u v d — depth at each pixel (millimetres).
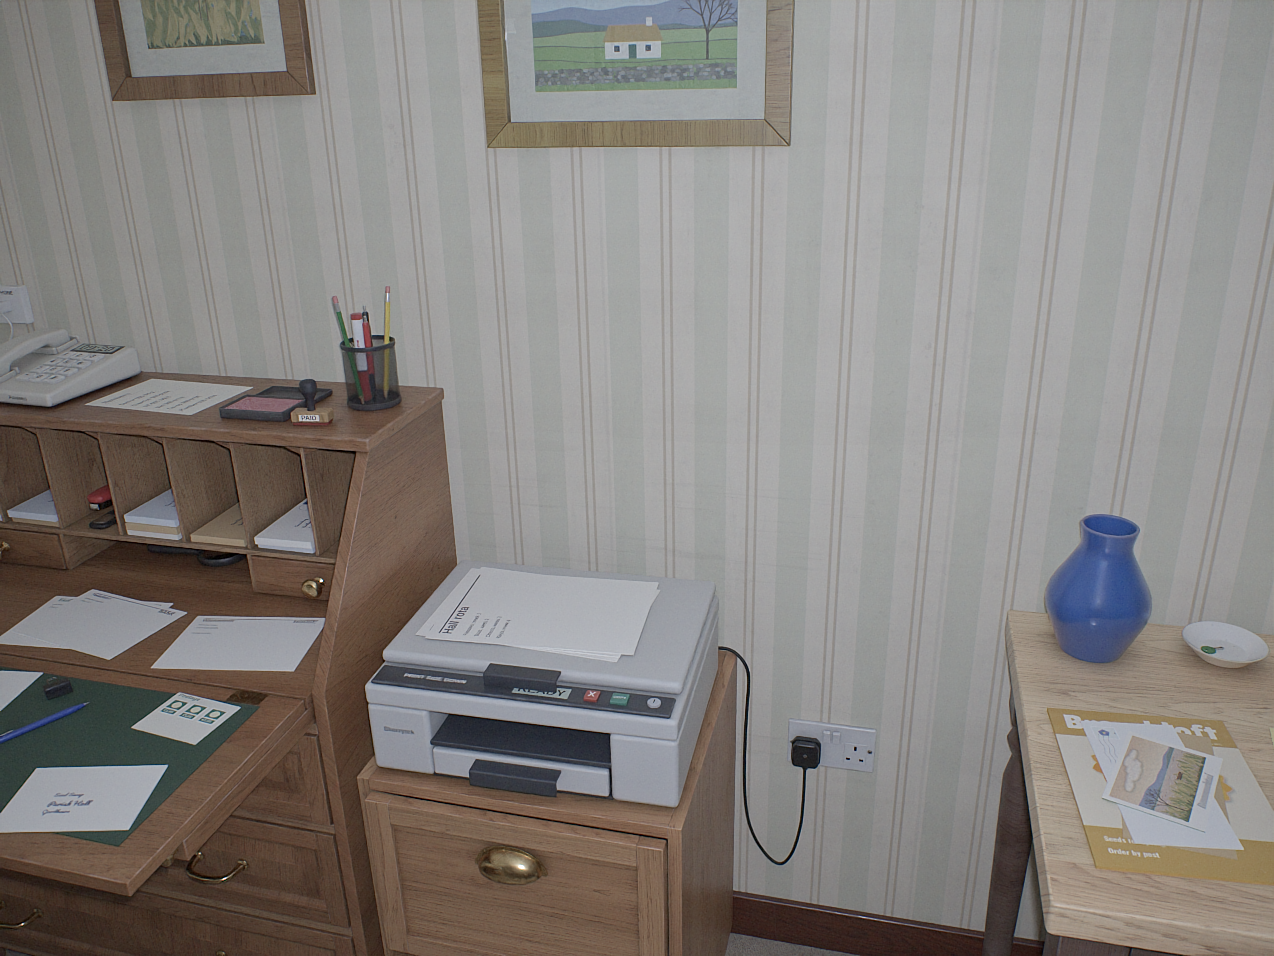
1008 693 1620
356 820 1487
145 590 1669
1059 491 1483
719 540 1652
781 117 1376
